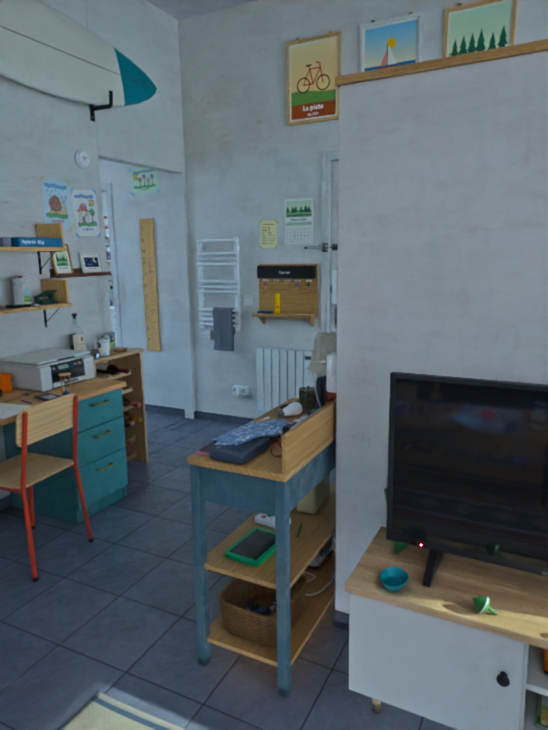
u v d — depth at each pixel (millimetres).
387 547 1903
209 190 4582
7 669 2043
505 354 1760
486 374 1797
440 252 1792
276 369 4490
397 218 1834
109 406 3226
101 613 2338
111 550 2827
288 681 1882
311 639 2160
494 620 1530
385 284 1892
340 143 1875
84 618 2309
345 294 1963
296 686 1932
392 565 1795
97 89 3590
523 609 1576
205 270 4741
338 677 1970
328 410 2022
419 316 1859
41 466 2772
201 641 2015
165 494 3468
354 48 3864
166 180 4753
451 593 1648
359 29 3828
